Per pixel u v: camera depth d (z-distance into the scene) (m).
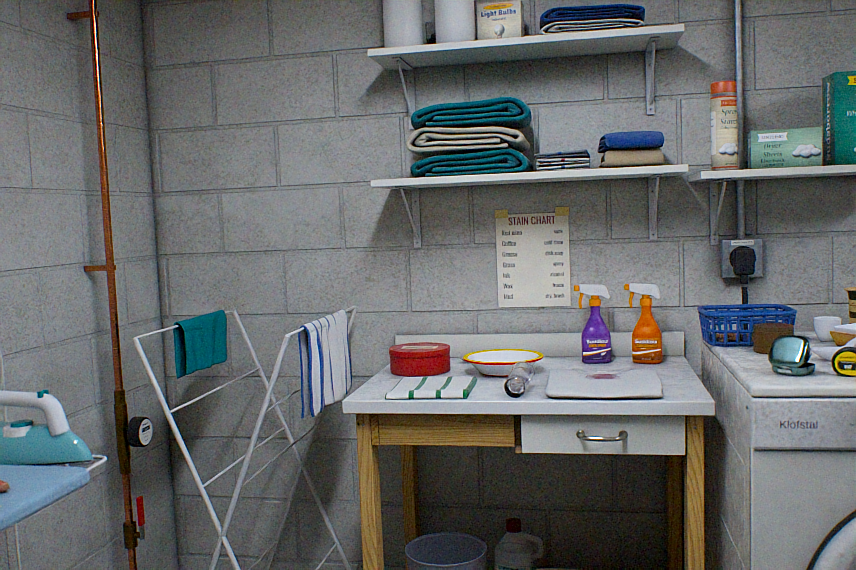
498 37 2.261
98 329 2.360
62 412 1.592
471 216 2.487
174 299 2.698
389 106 2.502
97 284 2.361
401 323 2.555
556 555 2.522
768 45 2.278
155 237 2.697
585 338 2.315
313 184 2.574
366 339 2.582
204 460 2.728
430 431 1.986
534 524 2.527
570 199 2.421
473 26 2.257
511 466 2.526
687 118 2.337
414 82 2.481
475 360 2.276
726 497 1.873
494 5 2.256
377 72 2.500
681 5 2.314
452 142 2.210
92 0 2.222
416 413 1.946
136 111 2.590
